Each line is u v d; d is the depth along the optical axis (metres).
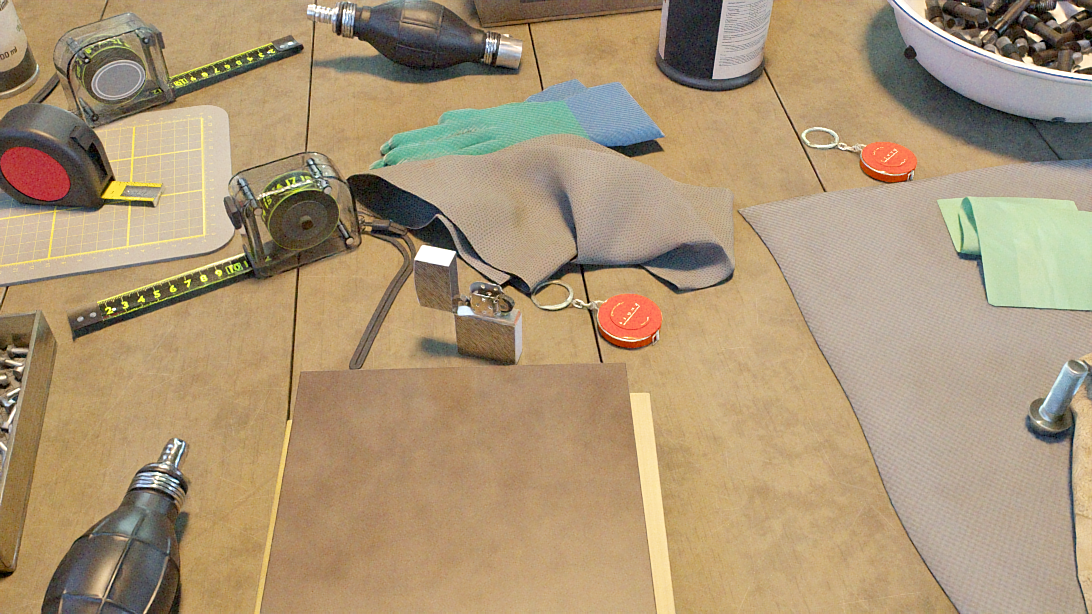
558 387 0.566
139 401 0.600
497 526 0.503
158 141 0.773
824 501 0.554
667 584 0.491
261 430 0.586
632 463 0.530
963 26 0.869
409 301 0.659
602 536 0.499
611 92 0.795
